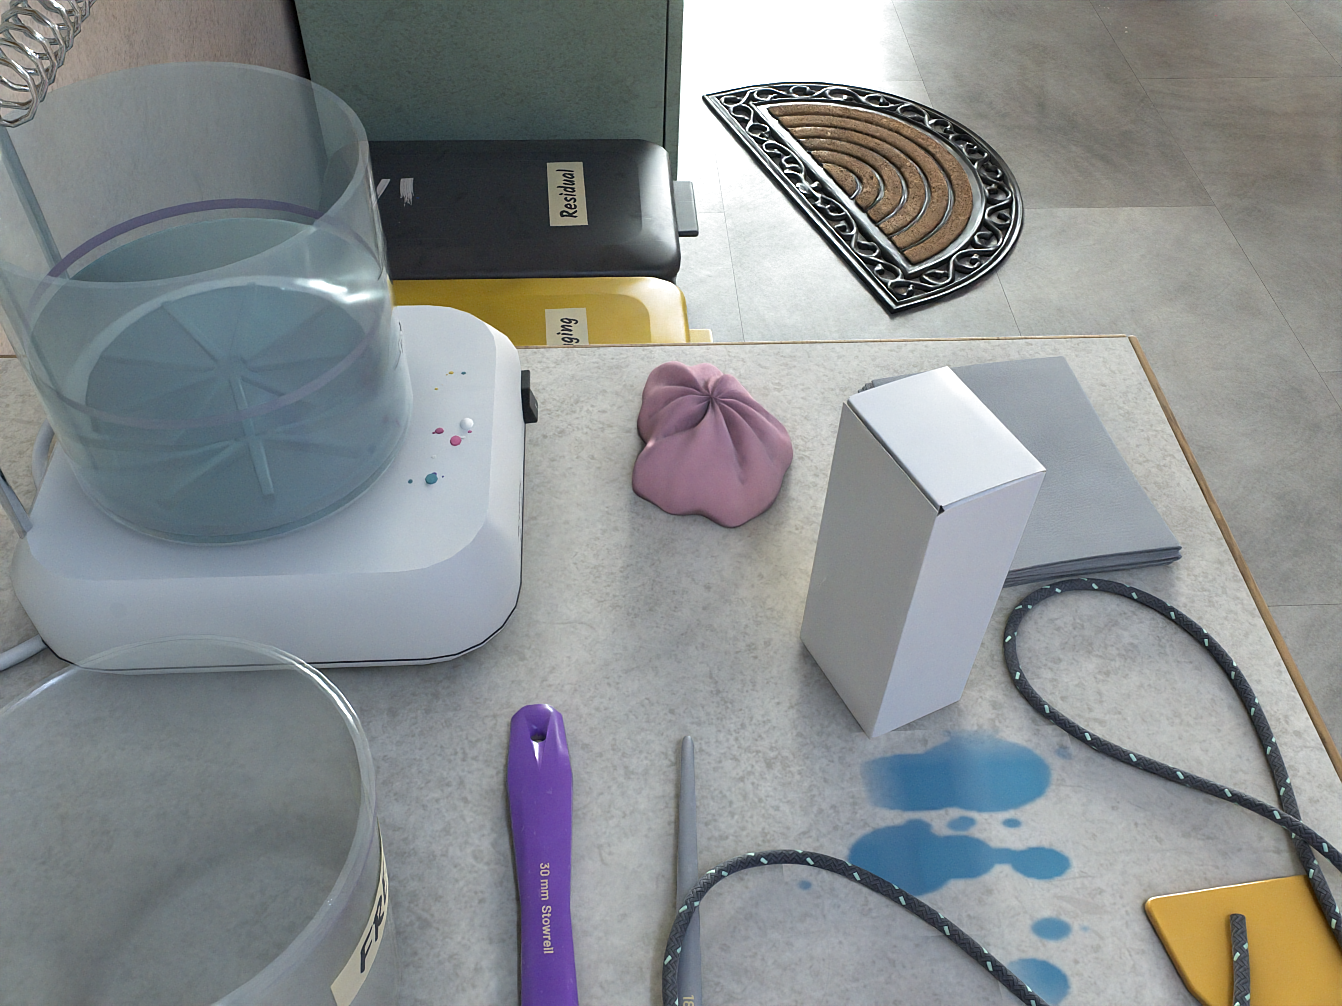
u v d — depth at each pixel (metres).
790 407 0.599
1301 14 2.822
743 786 0.459
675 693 0.486
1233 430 1.892
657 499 0.550
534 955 0.404
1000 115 2.496
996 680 0.494
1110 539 0.531
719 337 2.008
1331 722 1.541
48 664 0.488
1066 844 0.447
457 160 1.365
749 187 2.300
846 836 0.447
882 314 2.059
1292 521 1.768
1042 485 0.551
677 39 1.413
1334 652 1.614
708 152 2.377
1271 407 1.929
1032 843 0.447
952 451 0.389
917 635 0.427
